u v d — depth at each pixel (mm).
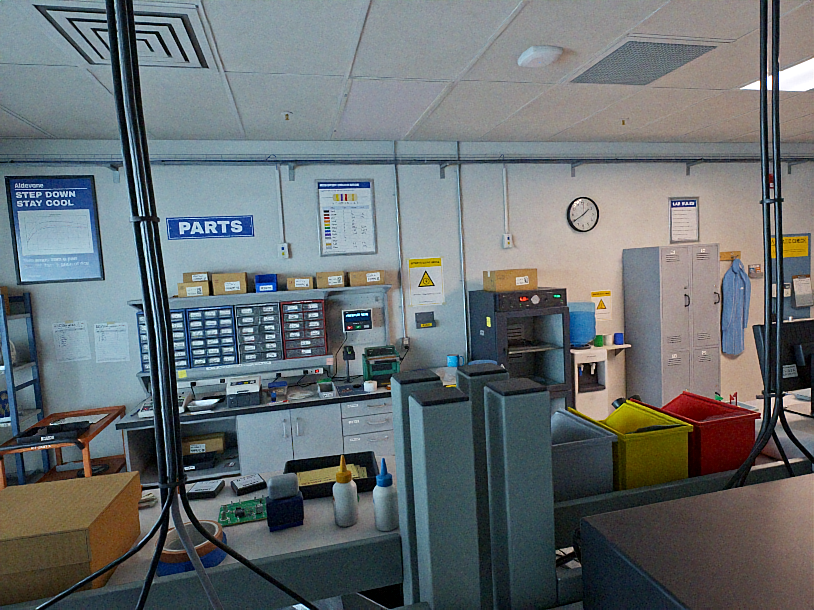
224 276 3411
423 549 459
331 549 549
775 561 371
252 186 3627
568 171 4235
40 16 1795
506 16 2004
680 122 3802
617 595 401
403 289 3949
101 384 3466
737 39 2342
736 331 4692
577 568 490
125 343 3486
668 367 4047
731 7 2037
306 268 3756
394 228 3901
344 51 2241
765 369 609
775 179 583
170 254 3522
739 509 447
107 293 3441
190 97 2699
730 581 351
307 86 2636
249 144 3605
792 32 2309
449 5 1895
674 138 4309
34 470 3359
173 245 3523
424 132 3672
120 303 3464
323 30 2035
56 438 2764
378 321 3885
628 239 4418
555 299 3636
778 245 589
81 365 3429
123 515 597
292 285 3538
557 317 3801
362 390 3403
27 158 3246
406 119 3313
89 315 3422
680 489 657
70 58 2148
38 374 3340
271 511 637
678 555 385
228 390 3125
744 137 4442
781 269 591
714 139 4454
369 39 2138
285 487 642
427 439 435
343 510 639
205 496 747
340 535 622
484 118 3403
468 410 442
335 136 3631
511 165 4106
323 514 679
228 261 3619
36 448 2661
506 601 476
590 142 4269
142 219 421
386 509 621
